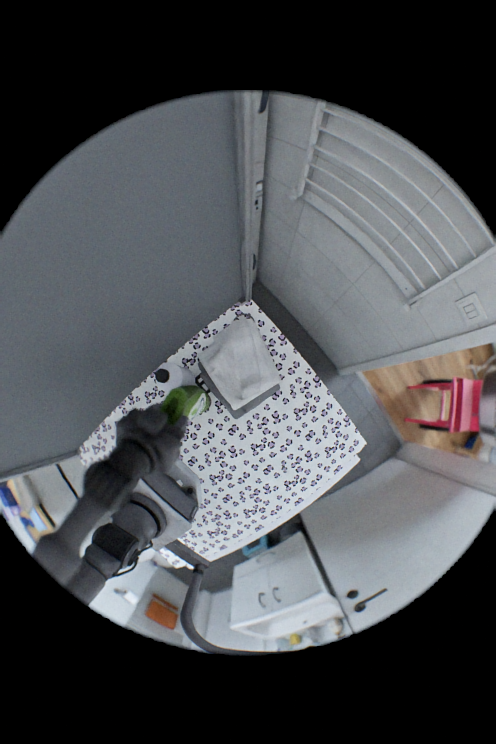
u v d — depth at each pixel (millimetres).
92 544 184
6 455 191
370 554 574
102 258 170
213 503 536
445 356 1407
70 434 424
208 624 732
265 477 544
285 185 541
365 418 1361
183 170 135
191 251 276
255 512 532
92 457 546
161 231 201
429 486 744
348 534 802
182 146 103
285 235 812
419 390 1377
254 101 61
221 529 525
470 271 228
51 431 326
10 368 139
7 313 98
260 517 530
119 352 360
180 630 572
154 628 468
